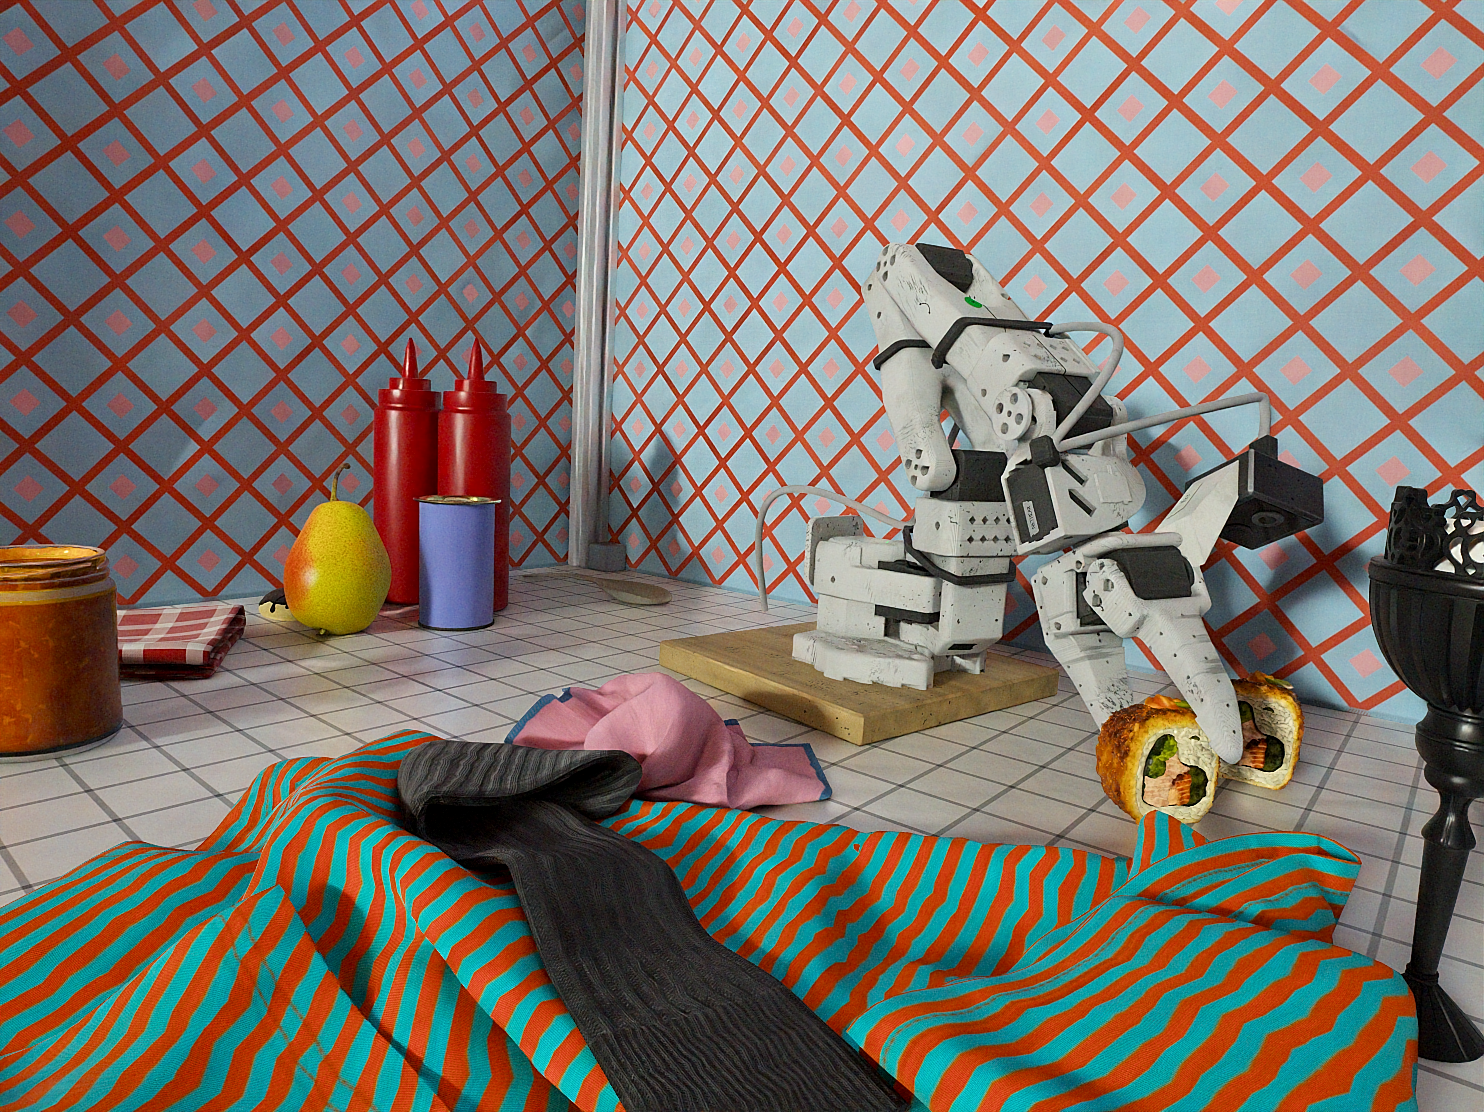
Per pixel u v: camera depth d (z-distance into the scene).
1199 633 0.361
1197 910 0.245
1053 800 0.391
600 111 0.890
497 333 0.867
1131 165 0.605
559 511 0.951
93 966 0.223
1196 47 0.573
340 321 0.750
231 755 0.393
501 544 0.710
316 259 0.728
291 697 0.477
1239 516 0.403
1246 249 0.565
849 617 0.541
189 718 0.435
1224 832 0.364
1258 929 0.225
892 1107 0.185
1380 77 0.511
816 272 0.775
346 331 0.755
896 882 0.294
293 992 0.212
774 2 0.783
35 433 0.598
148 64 0.618
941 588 0.514
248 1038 0.198
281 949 0.220
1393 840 0.361
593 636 0.652
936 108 0.693
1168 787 0.366
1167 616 0.363
